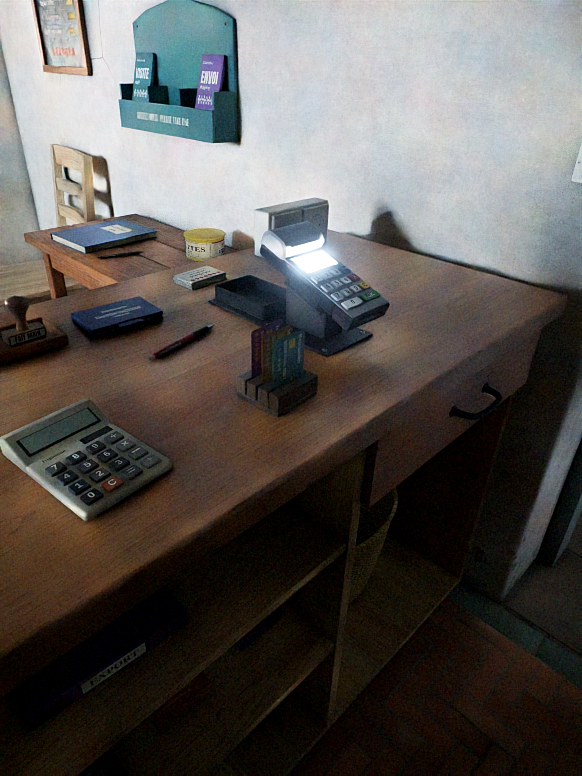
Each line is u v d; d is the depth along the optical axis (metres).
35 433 0.573
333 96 1.317
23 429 0.574
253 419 0.649
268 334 0.636
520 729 1.228
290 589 0.776
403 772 1.148
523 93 1.021
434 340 0.846
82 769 0.586
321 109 1.355
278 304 0.894
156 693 0.644
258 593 0.768
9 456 0.562
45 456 0.559
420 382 0.734
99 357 0.772
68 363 0.755
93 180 2.303
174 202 1.940
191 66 1.612
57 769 0.573
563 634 1.437
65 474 0.531
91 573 0.451
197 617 0.733
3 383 0.705
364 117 1.278
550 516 1.554
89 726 0.611
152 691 0.646
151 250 1.718
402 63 1.166
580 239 1.039
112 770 0.776
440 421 0.874
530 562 1.616
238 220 1.727
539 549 1.639
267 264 1.139
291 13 1.319
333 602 0.940
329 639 0.994
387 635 1.311
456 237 1.219
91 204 2.189
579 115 0.969
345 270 0.813
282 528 0.876
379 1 1.154
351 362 0.778
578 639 1.425
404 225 1.304
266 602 0.756
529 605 1.511
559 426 1.207
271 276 1.077
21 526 0.493
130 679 0.658
